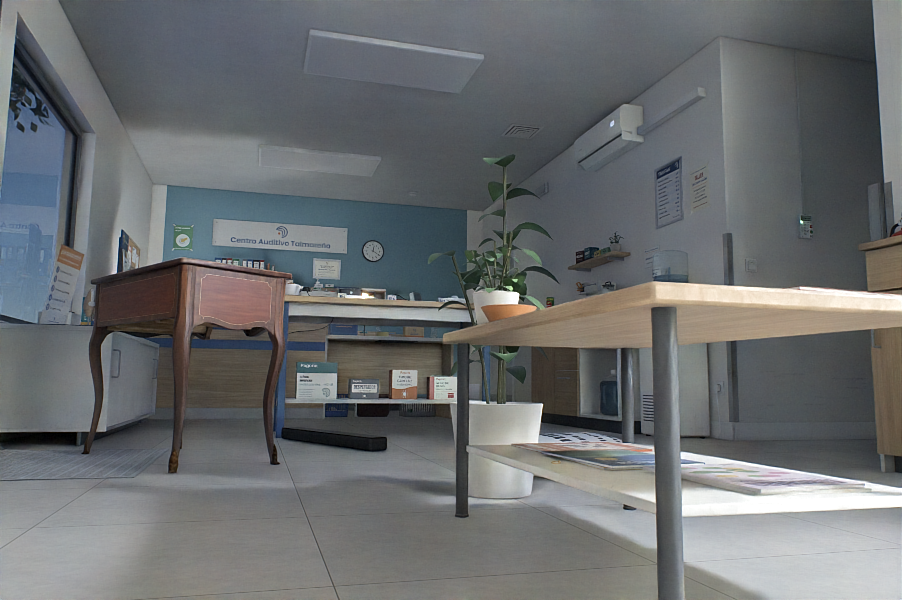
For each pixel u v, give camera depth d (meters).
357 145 6.734
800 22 4.367
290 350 6.089
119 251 5.503
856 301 0.942
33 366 3.399
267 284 2.776
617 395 5.046
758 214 4.476
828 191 4.656
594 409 5.259
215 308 2.604
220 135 6.504
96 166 5.368
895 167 3.240
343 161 7.114
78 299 5.137
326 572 1.205
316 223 8.619
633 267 5.467
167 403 5.766
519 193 2.187
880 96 3.336
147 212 7.866
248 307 2.706
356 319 4.792
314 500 1.932
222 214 8.320
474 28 4.488
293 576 1.177
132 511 1.740
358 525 1.603
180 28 4.533
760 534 1.557
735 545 1.446
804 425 4.375
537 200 7.435
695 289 0.874
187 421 5.546
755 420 4.294
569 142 6.581
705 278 4.580
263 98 5.640
